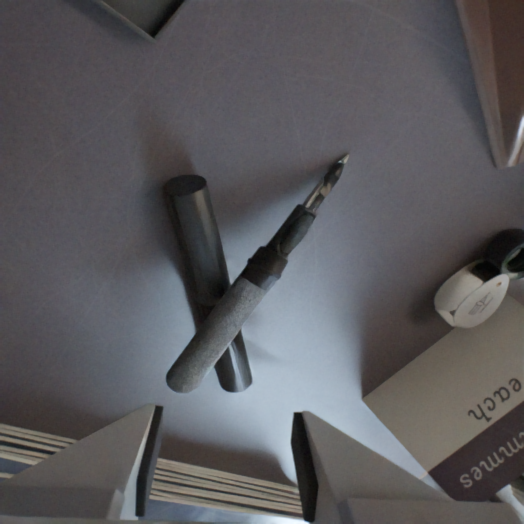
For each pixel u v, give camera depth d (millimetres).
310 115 225
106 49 183
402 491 113
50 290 225
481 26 227
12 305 223
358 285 290
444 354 340
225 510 306
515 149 265
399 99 236
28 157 193
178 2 180
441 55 232
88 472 113
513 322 333
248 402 310
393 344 330
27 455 250
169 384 232
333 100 225
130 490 114
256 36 199
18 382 245
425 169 263
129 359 261
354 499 101
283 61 208
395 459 407
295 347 299
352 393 342
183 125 208
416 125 247
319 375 320
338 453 129
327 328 300
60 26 175
